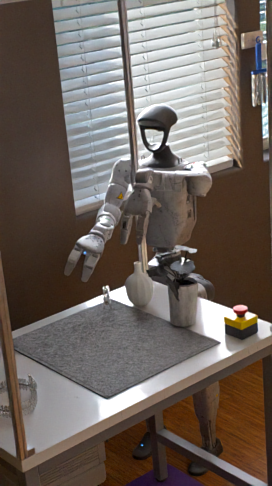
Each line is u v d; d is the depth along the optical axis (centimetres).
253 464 333.2
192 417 366.4
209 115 380.2
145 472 333.7
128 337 261.9
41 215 329.0
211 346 252.6
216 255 391.0
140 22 347.7
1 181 315.2
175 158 305.1
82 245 279.2
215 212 384.7
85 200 349.6
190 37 363.6
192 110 373.2
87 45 334.1
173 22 354.4
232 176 386.1
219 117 381.3
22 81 311.6
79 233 341.7
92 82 337.7
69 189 334.2
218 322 267.5
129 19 340.6
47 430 218.9
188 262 265.5
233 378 393.7
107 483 329.3
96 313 279.4
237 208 392.5
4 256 323.0
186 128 375.5
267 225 407.2
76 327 271.1
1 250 321.6
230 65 377.3
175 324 265.6
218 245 390.4
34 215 327.0
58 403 230.5
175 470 331.6
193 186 279.6
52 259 336.5
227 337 257.8
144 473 333.1
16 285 329.1
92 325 271.5
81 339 263.1
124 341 259.6
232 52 374.4
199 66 380.7
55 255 337.0
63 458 217.2
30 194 323.9
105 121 346.9
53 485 311.8
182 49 362.7
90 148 344.8
